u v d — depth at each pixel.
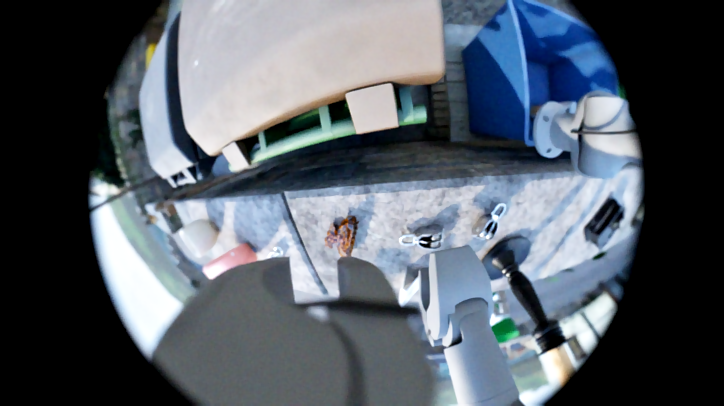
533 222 0.228
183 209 0.503
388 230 0.292
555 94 0.336
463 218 0.255
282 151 0.240
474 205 0.242
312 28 0.102
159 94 0.157
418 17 0.090
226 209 0.377
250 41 0.109
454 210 0.253
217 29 0.100
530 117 0.443
